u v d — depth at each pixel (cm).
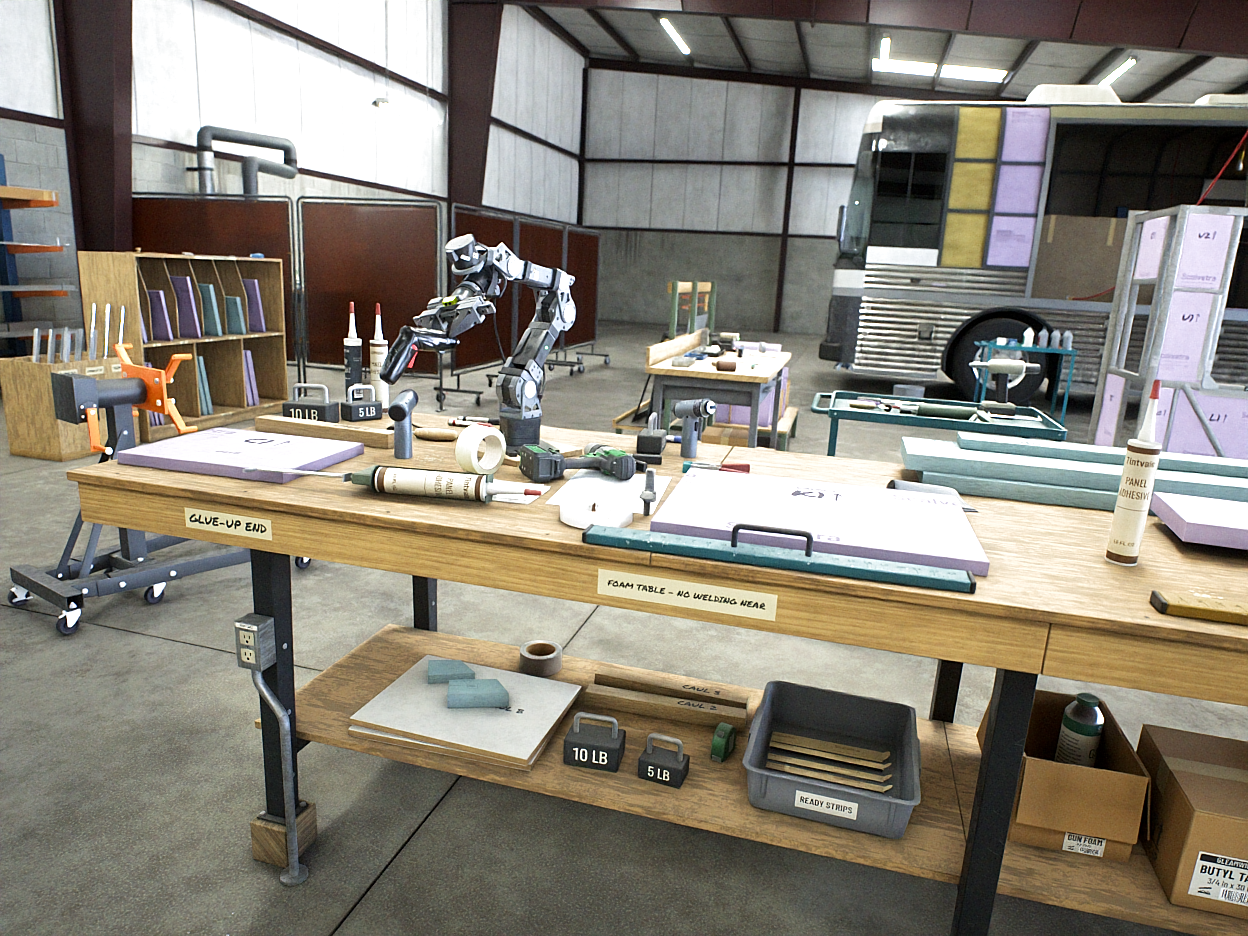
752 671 285.3
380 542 147.0
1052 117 881.5
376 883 178.7
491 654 225.7
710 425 612.3
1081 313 905.9
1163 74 1572.9
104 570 342.1
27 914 164.2
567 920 171.5
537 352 193.3
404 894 176.1
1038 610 117.8
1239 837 138.5
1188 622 115.7
